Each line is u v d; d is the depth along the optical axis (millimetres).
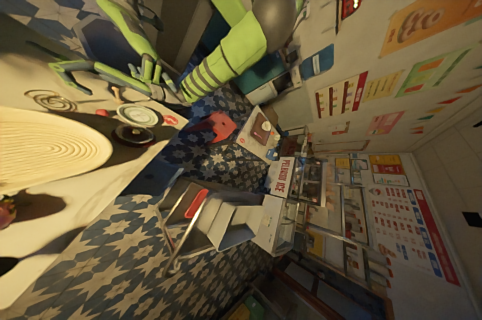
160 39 621
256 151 926
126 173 340
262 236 1642
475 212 1441
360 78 1404
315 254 2490
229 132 1035
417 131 2007
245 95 1844
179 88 354
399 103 1601
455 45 997
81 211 279
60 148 254
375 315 2254
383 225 2214
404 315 1625
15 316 514
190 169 1146
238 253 1749
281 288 2416
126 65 627
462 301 1477
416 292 1672
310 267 3406
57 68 211
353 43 1129
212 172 1358
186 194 721
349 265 2081
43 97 240
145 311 875
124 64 621
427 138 2112
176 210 675
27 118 213
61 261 601
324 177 1967
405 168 2520
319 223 2799
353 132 2424
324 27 1070
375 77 1365
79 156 273
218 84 309
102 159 260
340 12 894
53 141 248
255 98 1840
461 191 1629
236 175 1701
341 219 2607
